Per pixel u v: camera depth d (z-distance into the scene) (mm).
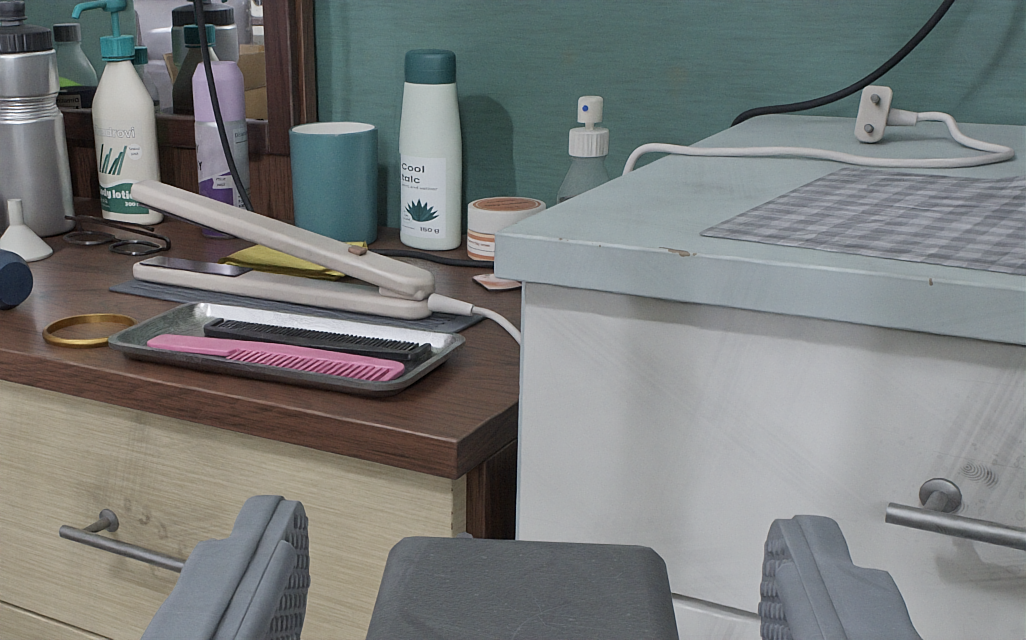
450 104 1090
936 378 589
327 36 1216
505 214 1065
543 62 1107
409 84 1100
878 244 613
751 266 603
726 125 1040
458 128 1101
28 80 1183
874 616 196
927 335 585
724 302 616
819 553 217
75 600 993
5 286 987
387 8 1172
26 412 951
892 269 576
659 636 131
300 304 983
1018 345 565
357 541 814
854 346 604
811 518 230
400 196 1145
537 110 1125
